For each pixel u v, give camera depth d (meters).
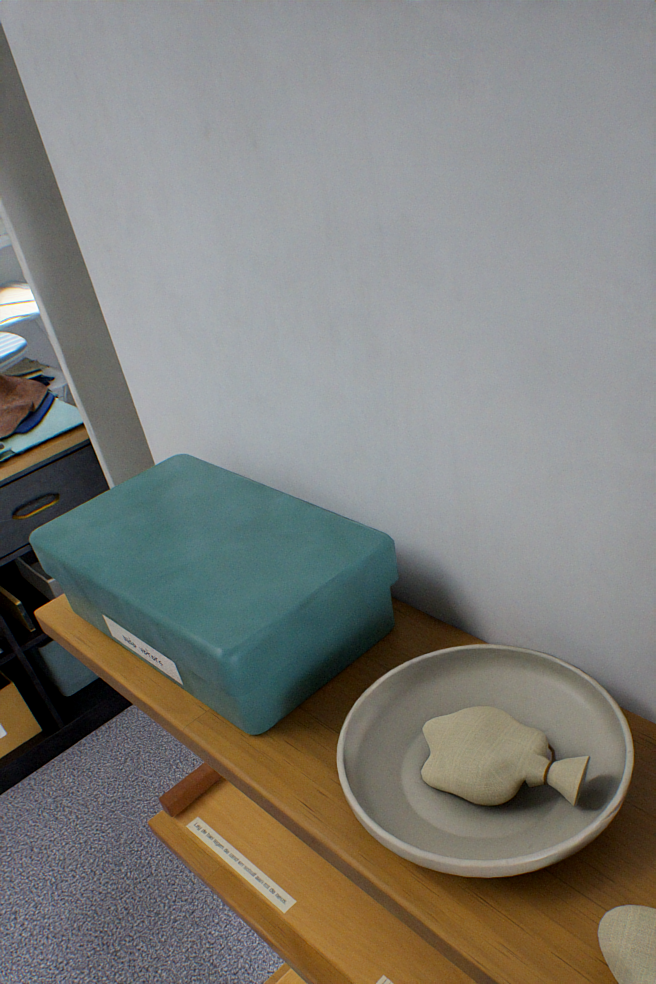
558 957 0.277
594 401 0.282
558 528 0.330
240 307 0.400
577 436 0.296
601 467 0.296
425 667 0.372
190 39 0.323
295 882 0.561
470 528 0.369
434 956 0.505
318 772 0.356
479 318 0.298
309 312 0.365
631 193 0.233
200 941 1.837
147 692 0.414
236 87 0.320
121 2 0.339
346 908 0.540
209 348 0.442
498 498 0.345
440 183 0.277
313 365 0.385
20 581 2.373
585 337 0.271
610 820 0.293
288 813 0.343
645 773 0.331
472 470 0.347
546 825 0.311
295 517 0.412
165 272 0.431
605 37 0.215
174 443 0.539
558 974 0.272
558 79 0.230
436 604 0.424
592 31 0.216
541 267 0.268
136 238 0.432
